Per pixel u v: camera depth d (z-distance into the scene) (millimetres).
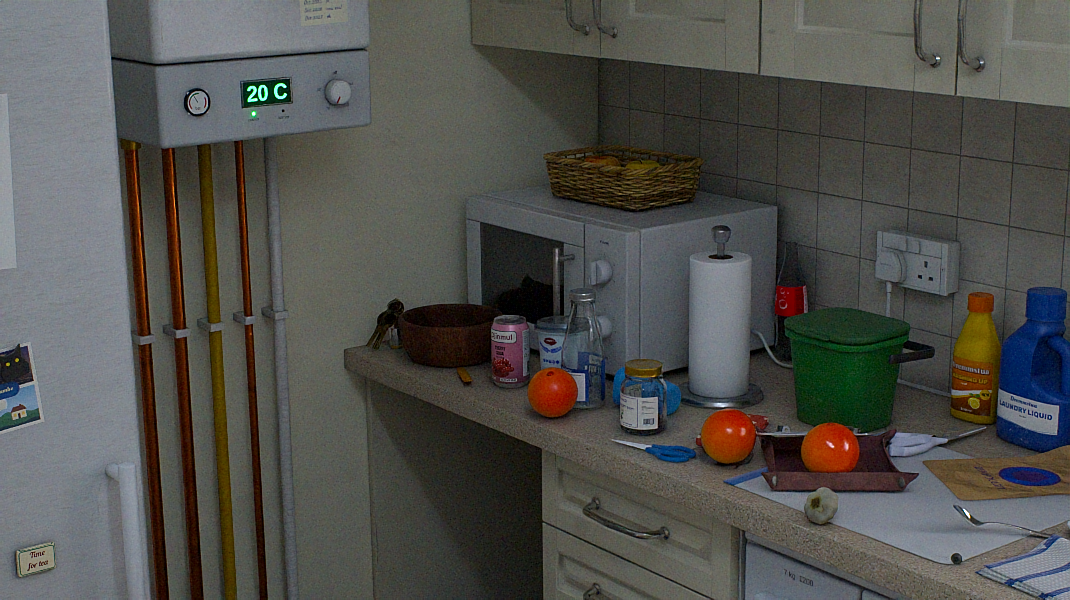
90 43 2010
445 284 3188
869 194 2805
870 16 2349
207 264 2816
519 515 3382
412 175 3095
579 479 2636
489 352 2954
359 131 3007
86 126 2026
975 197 2631
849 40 2381
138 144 2693
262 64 2552
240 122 2547
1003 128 2569
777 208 2947
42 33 1972
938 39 2255
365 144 3019
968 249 2658
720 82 3046
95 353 2088
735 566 2378
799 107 2900
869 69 2360
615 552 2579
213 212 2800
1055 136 2496
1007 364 2482
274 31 2550
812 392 2577
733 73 3016
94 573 2143
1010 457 2436
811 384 2575
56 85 1994
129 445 2141
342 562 3159
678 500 2376
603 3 2794
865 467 2386
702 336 2688
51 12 1974
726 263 2649
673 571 2473
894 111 2734
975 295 2569
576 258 2854
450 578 3301
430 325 3064
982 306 2556
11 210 1987
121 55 2531
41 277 2026
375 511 3157
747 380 2723
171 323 2846
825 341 2521
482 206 3052
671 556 2473
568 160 2980
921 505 2252
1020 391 2466
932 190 2697
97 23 2011
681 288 2836
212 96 2511
